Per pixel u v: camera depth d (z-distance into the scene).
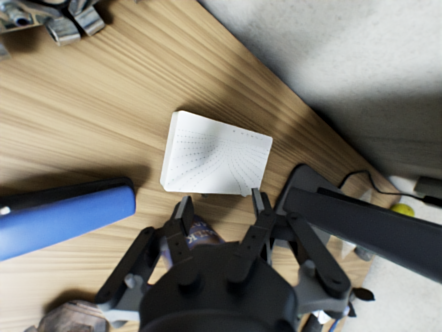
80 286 0.226
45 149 0.180
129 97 0.205
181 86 0.230
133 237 0.245
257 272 0.103
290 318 0.082
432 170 0.462
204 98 0.248
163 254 0.235
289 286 0.094
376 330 0.734
